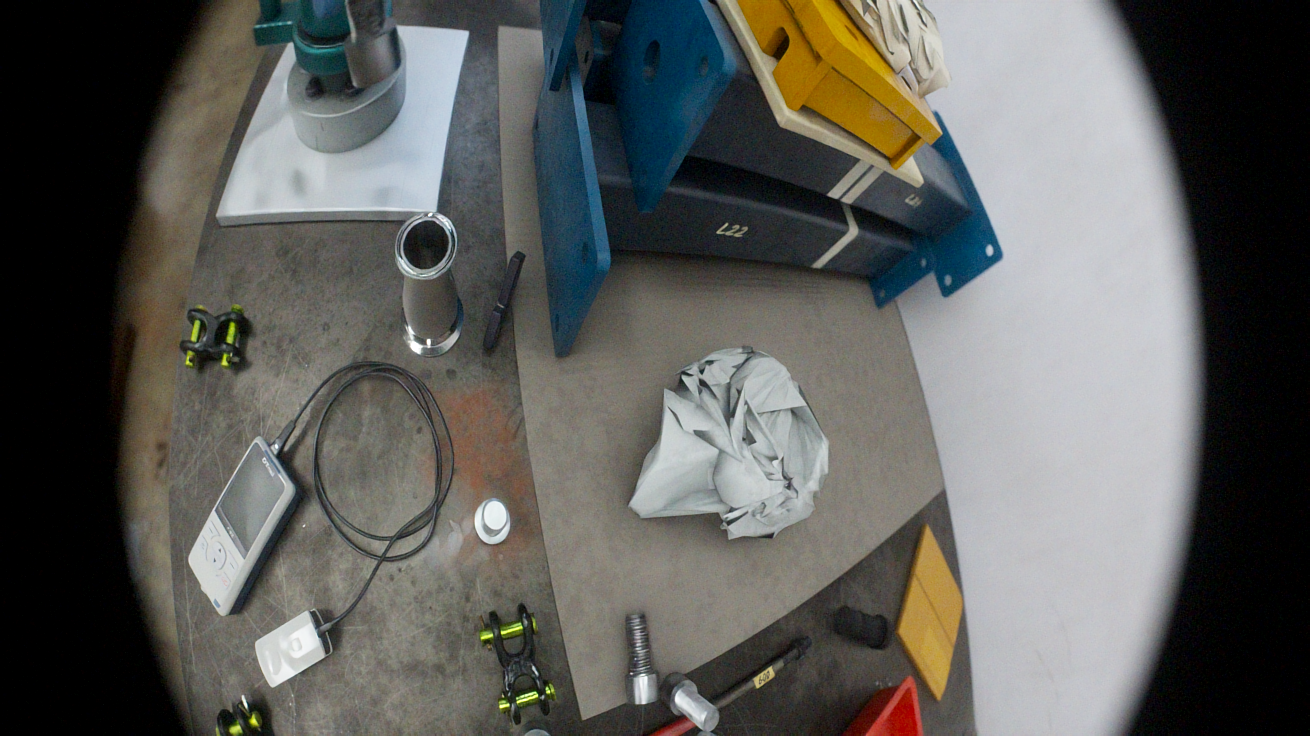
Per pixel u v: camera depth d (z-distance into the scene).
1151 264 0.307
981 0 0.494
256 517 0.205
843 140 0.296
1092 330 0.425
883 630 0.445
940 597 0.559
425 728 0.247
